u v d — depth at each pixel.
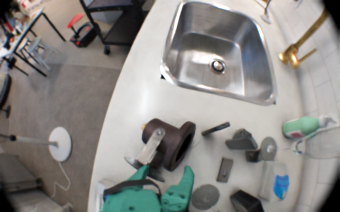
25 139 0.645
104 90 1.309
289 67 0.344
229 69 0.530
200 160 0.262
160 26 0.385
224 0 0.460
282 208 0.200
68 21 1.810
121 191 0.089
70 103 1.267
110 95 1.290
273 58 0.352
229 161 0.254
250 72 0.463
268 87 0.341
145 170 0.141
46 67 1.459
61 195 0.928
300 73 0.315
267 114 0.291
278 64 0.345
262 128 0.280
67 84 1.346
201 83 0.508
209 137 0.277
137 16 0.887
